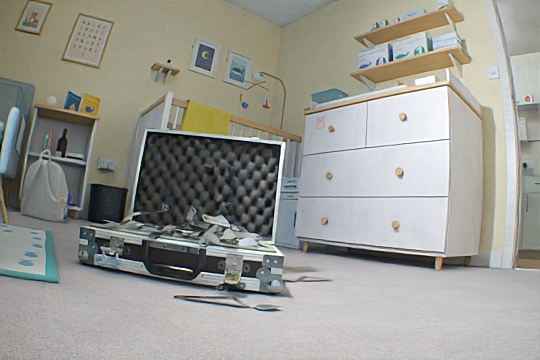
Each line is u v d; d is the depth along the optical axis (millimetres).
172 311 464
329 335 438
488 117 1770
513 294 752
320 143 2078
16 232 827
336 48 2912
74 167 2282
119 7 2473
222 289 646
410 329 474
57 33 2136
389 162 1669
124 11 2508
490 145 1747
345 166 1896
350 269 1319
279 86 3496
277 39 3604
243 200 1048
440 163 1442
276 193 1050
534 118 2914
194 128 2229
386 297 749
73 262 659
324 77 2983
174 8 2819
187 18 2911
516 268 1541
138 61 2631
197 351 327
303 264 1365
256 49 3422
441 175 1430
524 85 3019
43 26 2042
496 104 1729
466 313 569
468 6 1889
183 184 1037
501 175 1671
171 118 2844
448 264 1826
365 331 464
